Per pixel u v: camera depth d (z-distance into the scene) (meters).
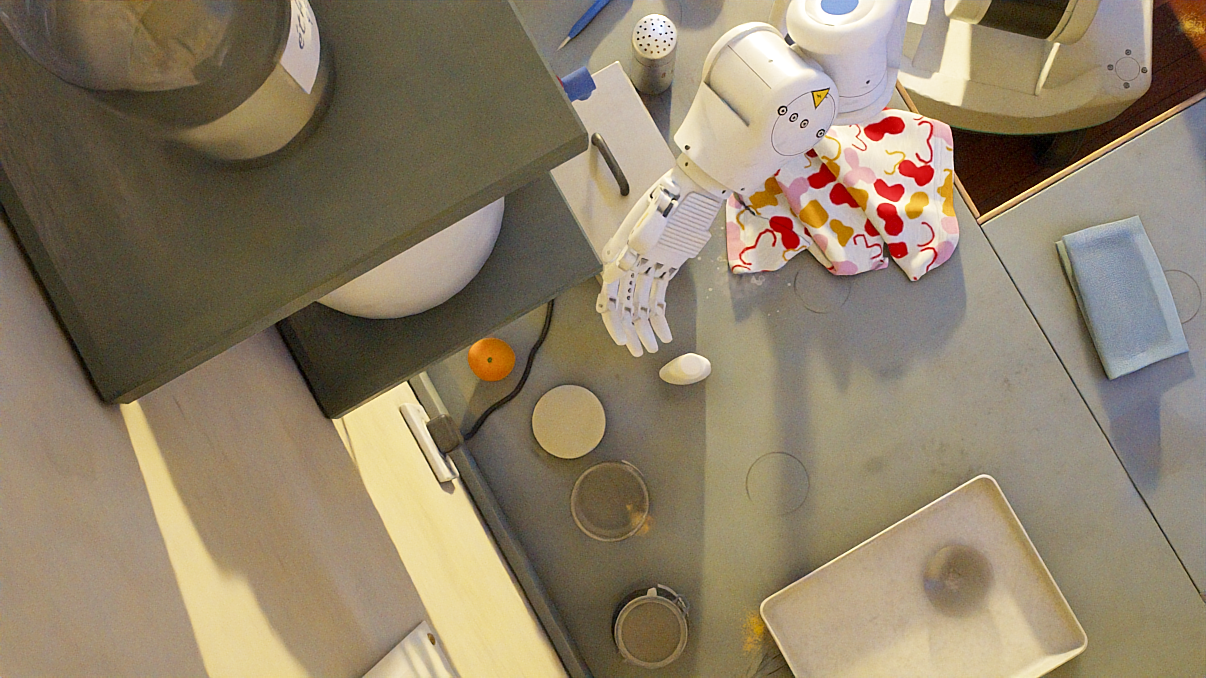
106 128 0.452
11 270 0.435
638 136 1.174
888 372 1.285
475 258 0.747
